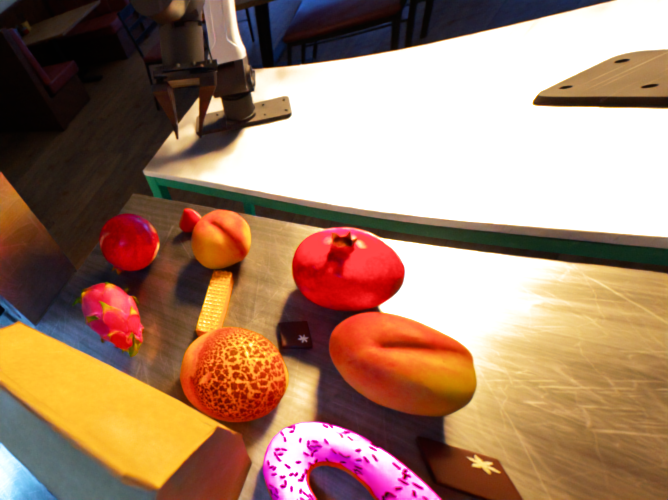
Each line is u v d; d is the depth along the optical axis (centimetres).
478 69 49.4
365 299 30.6
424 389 24.8
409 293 33.1
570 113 40.9
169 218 58.9
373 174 47.0
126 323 44.3
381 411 29.1
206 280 47.7
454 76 50.5
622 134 37.8
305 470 27.3
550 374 26.8
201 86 39.8
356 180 47.9
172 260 53.3
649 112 38.2
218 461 22.5
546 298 29.2
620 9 46.3
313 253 33.7
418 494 23.9
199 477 21.1
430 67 53.5
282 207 55.7
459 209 39.3
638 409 24.8
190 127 78.4
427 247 34.8
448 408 24.8
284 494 26.8
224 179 63.1
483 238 38.8
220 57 60.2
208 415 34.6
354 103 56.6
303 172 53.9
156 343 46.1
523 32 50.0
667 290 27.5
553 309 28.7
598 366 26.3
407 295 33.1
